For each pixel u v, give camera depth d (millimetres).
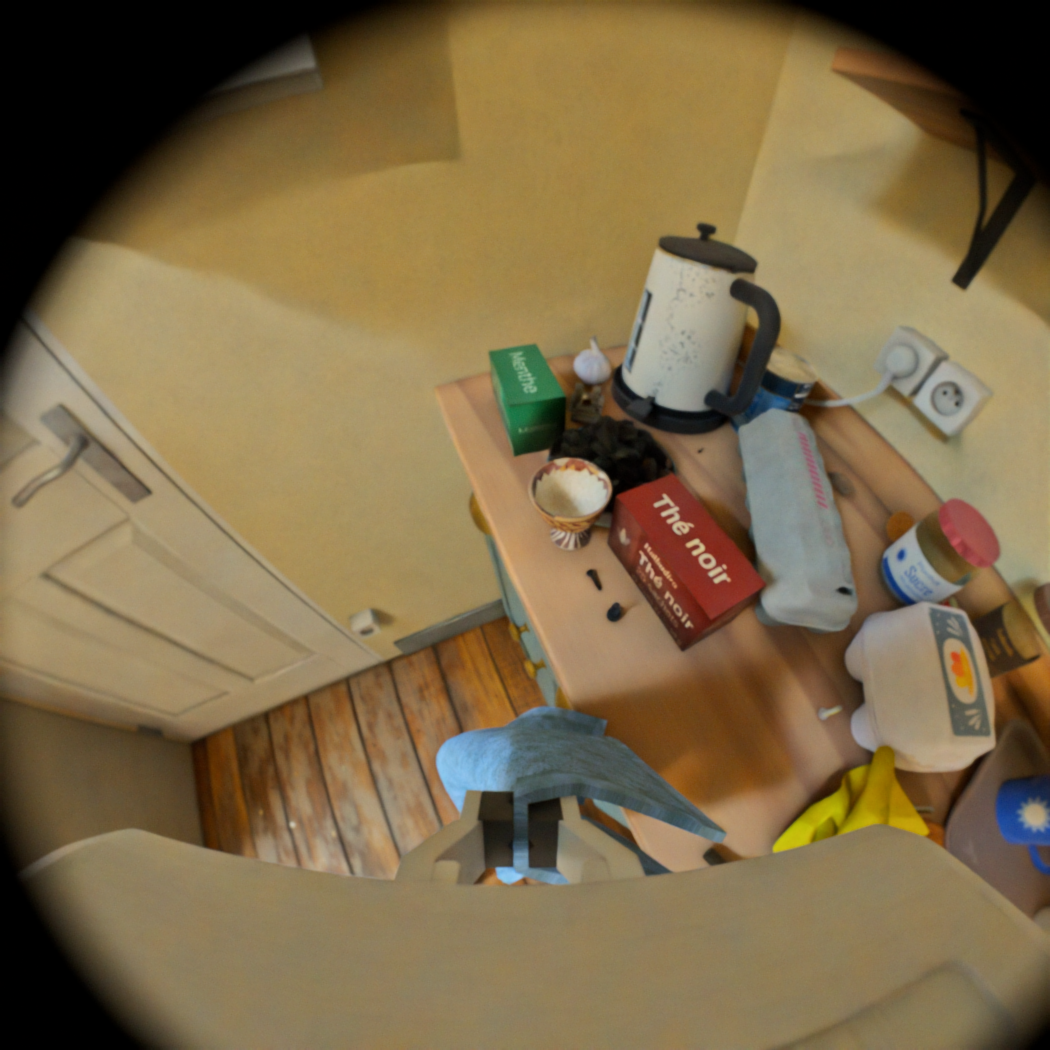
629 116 281
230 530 519
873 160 246
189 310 258
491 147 274
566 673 330
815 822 247
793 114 277
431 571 912
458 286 407
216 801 899
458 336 470
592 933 51
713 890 60
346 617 890
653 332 393
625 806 111
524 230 375
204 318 275
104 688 580
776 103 281
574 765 128
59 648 432
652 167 346
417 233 327
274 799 938
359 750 1042
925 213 239
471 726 1110
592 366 488
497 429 466
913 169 219
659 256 332
